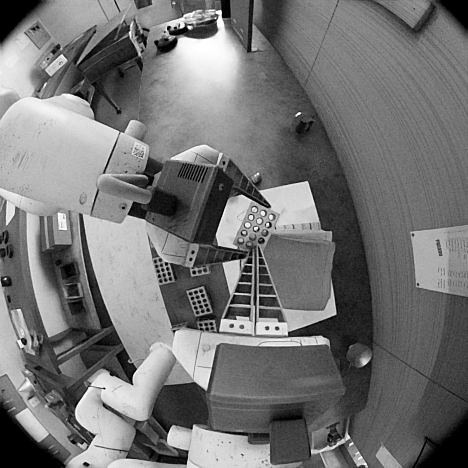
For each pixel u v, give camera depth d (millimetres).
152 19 1148
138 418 211
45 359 402
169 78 544
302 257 451
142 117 523
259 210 282
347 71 306
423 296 252
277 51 576
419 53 96
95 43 573
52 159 64
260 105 526
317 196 494
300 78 531
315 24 284
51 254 1111
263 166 502
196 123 517
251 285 183
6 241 454
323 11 219
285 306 429
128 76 1530
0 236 458
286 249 449
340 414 403
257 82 539
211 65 551
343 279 469
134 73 1534
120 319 532
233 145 509
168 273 450
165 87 538
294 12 313
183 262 195
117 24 512
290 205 490
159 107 527
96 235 564
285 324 140
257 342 120
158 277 444
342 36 239
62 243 987
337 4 162
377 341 427
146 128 130
